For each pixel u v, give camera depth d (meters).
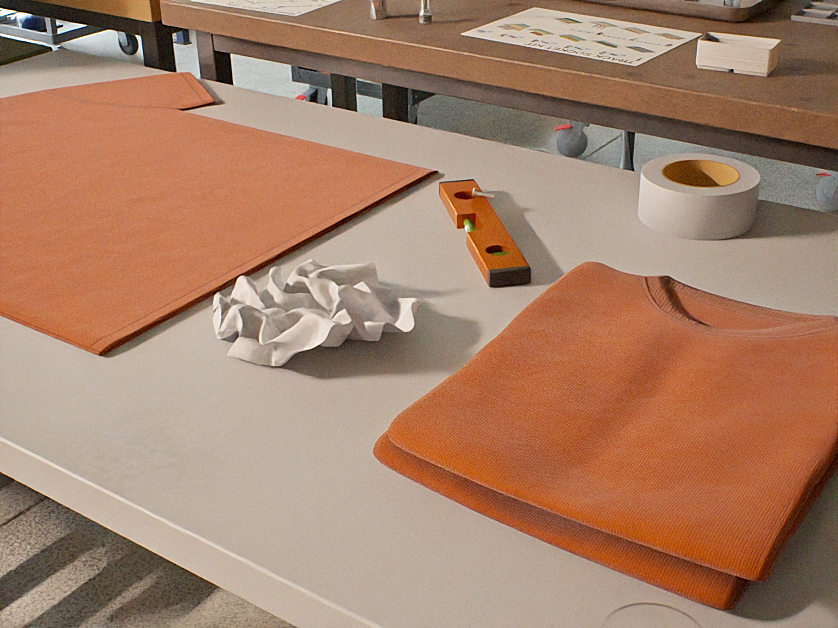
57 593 1.882
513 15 1.545
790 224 1.172
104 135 1.437
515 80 1.368
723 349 0.881
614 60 1.348
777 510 0.703
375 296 0.997
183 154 1.372
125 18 1.770
